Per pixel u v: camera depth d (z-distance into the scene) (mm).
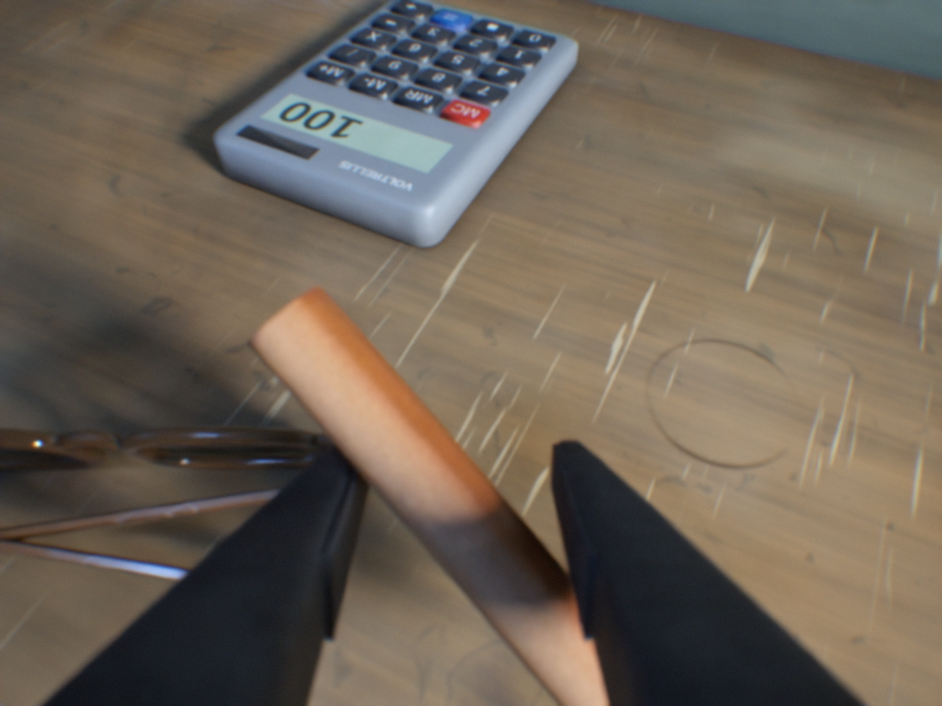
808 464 208
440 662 176
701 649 74
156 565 168
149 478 207
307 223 272
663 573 87
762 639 75
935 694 171
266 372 230
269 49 347
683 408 220
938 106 315
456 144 272
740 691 68
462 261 259
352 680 173
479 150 270
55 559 168
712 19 358
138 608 184
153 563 169
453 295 249
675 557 91
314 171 260
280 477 207
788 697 67
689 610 80
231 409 221
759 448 211
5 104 321
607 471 117
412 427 106
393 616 183
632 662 74
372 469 106
